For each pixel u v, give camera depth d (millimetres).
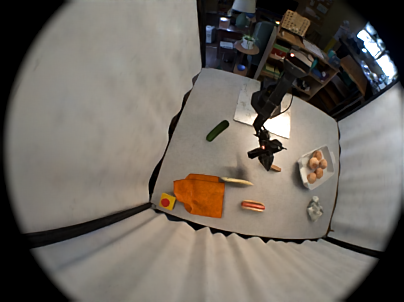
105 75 200
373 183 307
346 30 814
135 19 178
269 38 1071
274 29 853
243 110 726
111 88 234
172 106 637
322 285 125
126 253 217
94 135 223
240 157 674
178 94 654
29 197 60
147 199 597
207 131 706
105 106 235
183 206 613
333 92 1474
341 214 496
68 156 157
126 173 402
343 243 347
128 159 392
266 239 784
